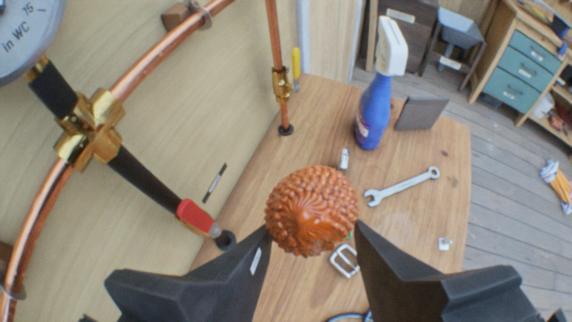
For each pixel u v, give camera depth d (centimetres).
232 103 31.9
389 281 7.0
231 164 37.7
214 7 16.4
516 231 96.1
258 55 33.6
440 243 32.7
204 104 26.3
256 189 41.1
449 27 122.6
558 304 58.5
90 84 12.5
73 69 10.7
